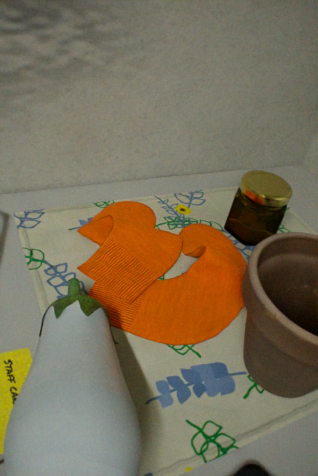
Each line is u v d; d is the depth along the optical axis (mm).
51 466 178
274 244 304
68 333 259
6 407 269
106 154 482
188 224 464
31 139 429
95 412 199
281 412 299
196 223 465
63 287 362
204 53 446
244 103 515
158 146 505
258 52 473
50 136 436
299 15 460
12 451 190
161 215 469
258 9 435
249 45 461
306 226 501
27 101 400
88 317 278
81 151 465
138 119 468
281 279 324
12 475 187
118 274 379
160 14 396
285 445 279
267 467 265
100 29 383
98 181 502
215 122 517
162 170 533
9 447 193
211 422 285
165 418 282
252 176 436
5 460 194
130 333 336
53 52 379
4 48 358
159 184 520
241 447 274
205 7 410
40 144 437
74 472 179
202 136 523
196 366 321
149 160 514
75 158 468
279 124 565
